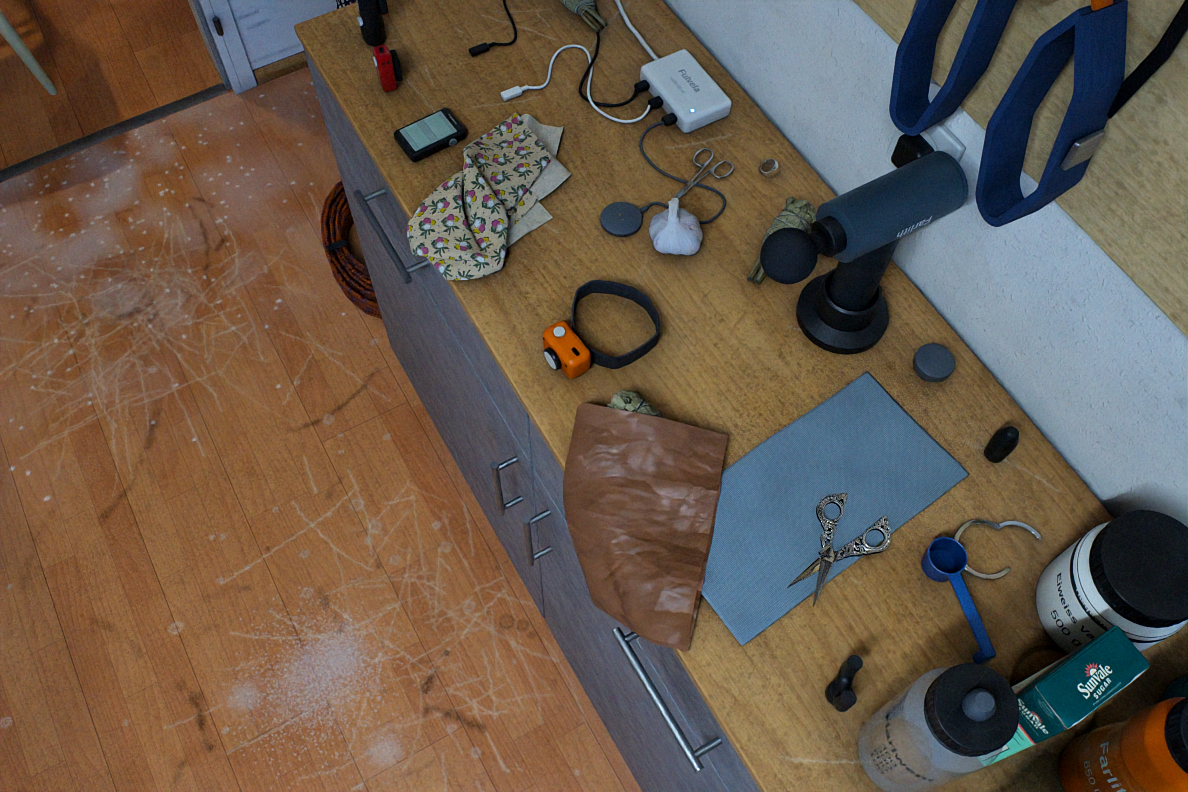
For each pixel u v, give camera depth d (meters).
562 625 1.588
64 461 1.990
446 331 1.323
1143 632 0.838
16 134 2.410
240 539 1.917
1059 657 0.926
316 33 1.311
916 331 1.099
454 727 1.756
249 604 1.856
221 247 2.250
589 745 1.745
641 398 1.014
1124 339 0.902
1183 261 0.783
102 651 1.808
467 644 1.828
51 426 2.027
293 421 2.041
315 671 1.799
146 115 2.439
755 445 1.029
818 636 0.934
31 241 2.253
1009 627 0.940
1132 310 0.878
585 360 1.040
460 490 1.974
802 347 1.087
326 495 1.964
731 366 1.074
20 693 1.767
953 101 0.871
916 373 1.073
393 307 1.713
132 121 2.429
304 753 1.730
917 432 1.035
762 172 1.199
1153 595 0.820
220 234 2.268
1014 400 1.086
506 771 1.722
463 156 1.210
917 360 1.048
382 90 1.262
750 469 1.012
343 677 1.795
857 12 1.032
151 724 1.747
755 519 0.987
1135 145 0.776
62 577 1.874
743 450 1.026
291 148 2.394
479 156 1.171
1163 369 0.875
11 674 1.783
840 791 0.867
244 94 2.479
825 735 0.891
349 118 1.244
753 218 1.171
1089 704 0.732
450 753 1.734
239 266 2.226
